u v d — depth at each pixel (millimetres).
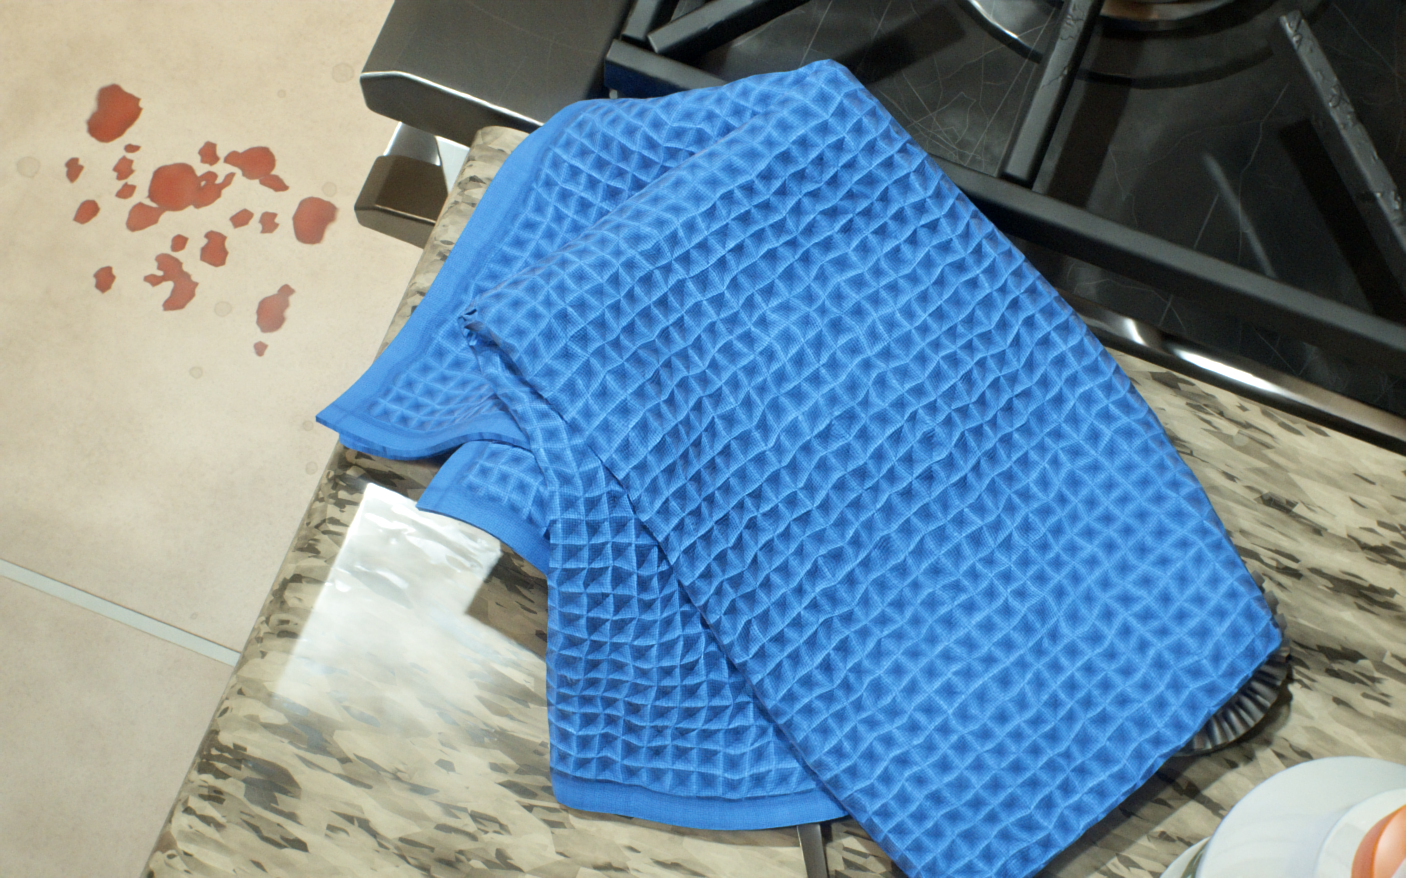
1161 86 820
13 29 1800
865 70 822
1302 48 764
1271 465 764
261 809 736
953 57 823
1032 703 714
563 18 810
